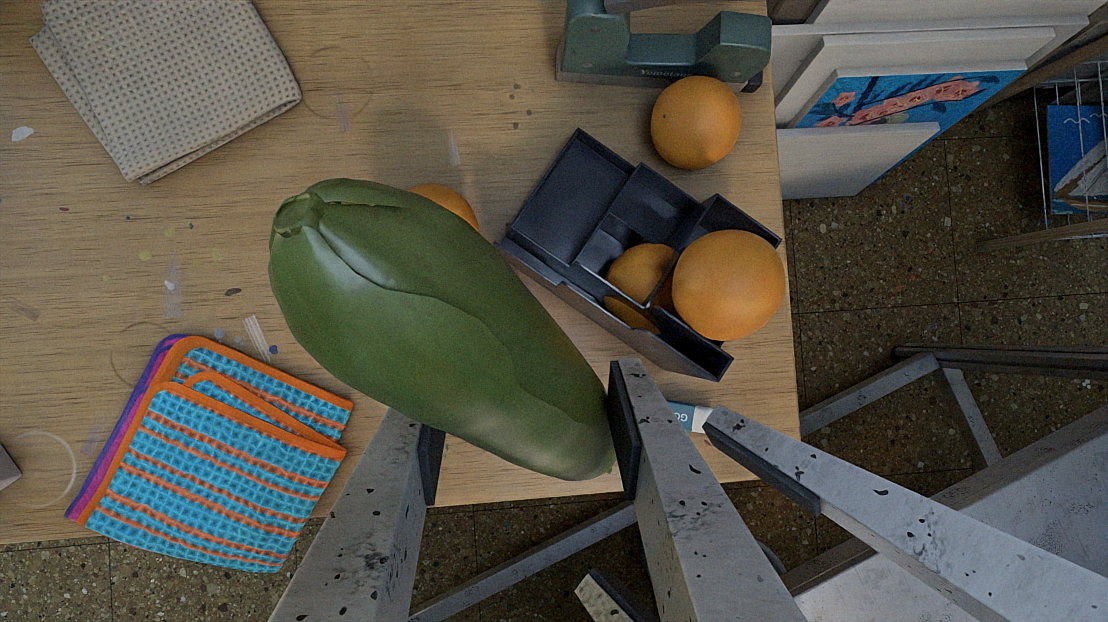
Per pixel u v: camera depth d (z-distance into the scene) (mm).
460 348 76
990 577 106
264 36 440
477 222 419
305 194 67
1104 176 1192
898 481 1296
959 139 1328
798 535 1279
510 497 452
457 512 1237
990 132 1333
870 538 126
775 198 471
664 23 470
